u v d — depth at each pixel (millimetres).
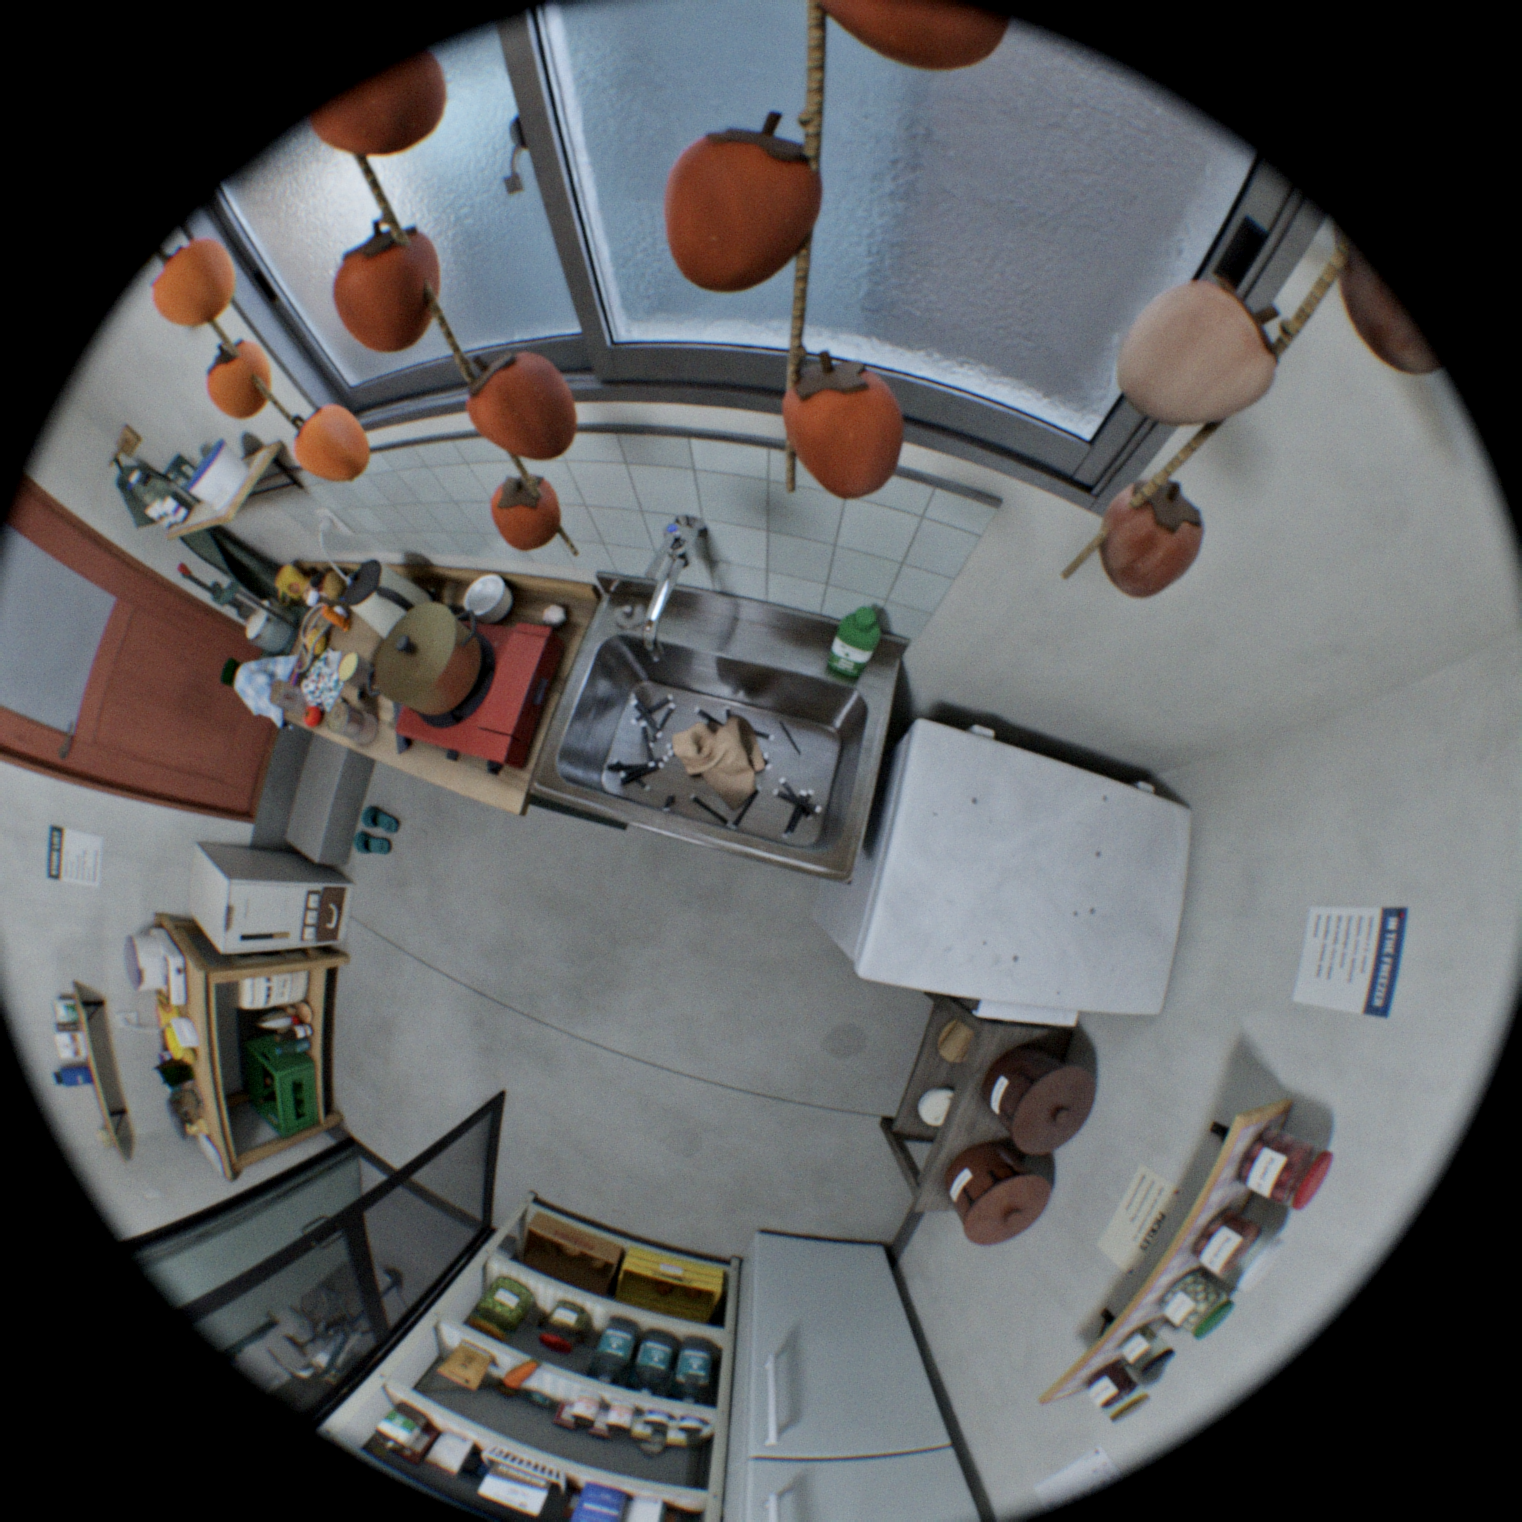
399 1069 1389
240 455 427
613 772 1016
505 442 161
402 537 781
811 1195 1306
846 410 127
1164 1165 465
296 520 708
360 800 1621
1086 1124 750
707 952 1525
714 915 1552
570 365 403
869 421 130
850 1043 1449
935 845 759
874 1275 1011
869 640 692
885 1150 1346
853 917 885
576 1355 672
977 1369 422
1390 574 150
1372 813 294
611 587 850
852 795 786
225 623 931
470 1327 538
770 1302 849
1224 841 666
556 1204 1277
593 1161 1337
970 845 757
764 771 1013
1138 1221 427
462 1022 1453
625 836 1612
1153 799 767
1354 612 236
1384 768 274
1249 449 199
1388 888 232
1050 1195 713
